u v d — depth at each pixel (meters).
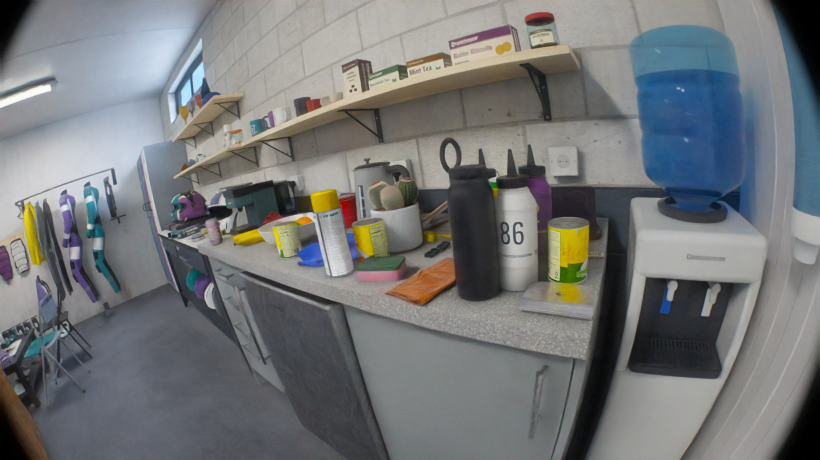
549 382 0.448
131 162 3.182
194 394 1.505
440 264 0.681
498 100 0.896
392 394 0.734
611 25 0.606
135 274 3.308
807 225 0.155
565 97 0.769
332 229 0.671
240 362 1.847
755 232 0.329
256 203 1.356
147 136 3.329
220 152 1.683
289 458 1.093
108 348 1.987
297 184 1.595
